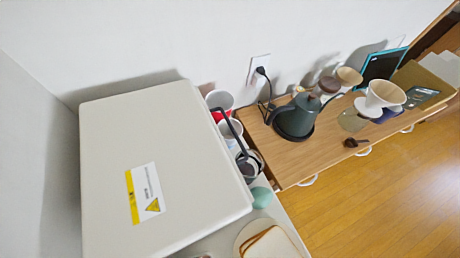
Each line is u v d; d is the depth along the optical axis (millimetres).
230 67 522
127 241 235
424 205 1374
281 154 622
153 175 285
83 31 304
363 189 1405
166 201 265
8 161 227
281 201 1304
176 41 388
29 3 251
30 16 262
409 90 723
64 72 343
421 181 1485
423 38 1602
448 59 760
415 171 1533
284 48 556
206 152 315
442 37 1447
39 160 275
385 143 1673
